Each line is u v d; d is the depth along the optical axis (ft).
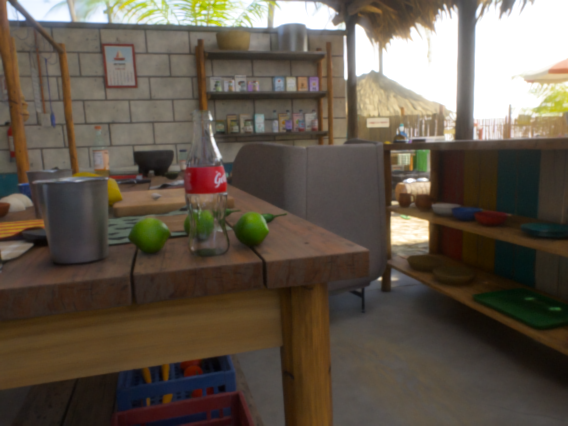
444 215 8.309
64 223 1.777
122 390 3.806
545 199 7.529
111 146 14.475
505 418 5.481
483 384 6.256
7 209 3.135
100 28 13.909
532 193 7.782
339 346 7.602
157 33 14.338
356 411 5.741
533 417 5.479
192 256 1.885
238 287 1.767
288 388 2.071
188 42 14.621
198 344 1.952
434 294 9.981
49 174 2.918
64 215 1.769
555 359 6.876
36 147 13.898
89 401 4.520
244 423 3.605
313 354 2.011
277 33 15.332
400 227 17.940
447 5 13.036
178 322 1.915
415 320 8.577
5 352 1.753
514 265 8.319
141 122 14.608
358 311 9.148
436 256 10.299
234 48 13.971
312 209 7.792
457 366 6.780
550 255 7.523
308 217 7.769
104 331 1.840
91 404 4.464
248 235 1.970
